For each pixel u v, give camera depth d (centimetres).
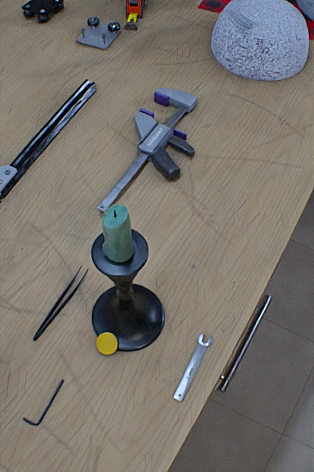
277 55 88.3
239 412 149.8
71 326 69.4
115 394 65.0
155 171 82.1
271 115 88.4
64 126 86.3
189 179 81.4
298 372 155.9
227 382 75.2
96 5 103.7
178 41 97.8
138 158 81.4
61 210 78.3
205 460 142.7
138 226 77.1
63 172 81.8
